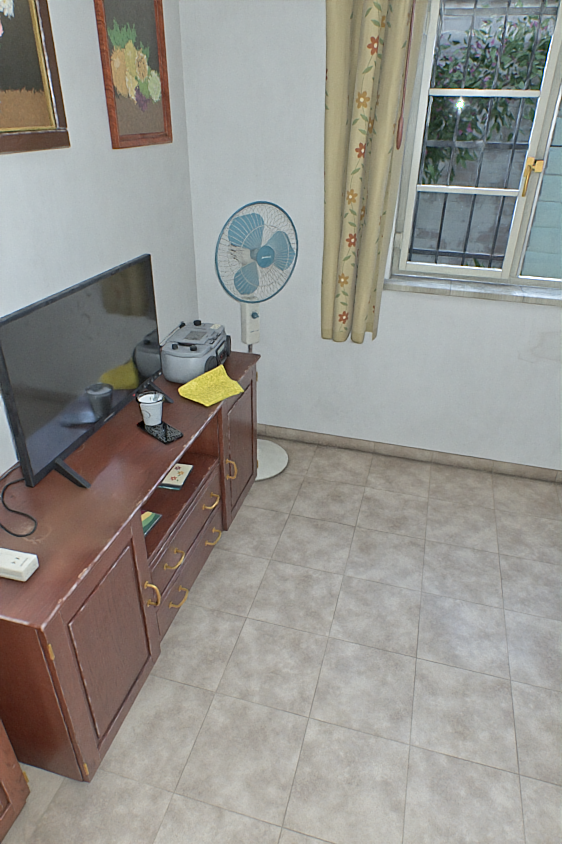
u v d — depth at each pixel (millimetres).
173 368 2007
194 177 2502
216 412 1894
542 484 2738
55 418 1439
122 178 1988
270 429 3054
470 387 2642
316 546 2319
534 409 2612
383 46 1956
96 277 1531
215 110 2342
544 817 1448
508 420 2673
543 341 2450
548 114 2120
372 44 1900
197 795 1477
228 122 2351
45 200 1621
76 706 1304
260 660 1839
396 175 2172
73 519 1381
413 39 1940
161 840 1385
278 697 1725
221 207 2536
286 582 2141
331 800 1473
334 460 2883
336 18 1901
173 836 1393
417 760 1568
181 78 2297
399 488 2684
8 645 1194
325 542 2341
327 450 2965
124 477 1540
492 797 1488
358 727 1648
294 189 2413
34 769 1525
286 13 2109
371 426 2888
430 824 1429
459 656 1868
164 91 2147
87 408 1574
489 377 2594
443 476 2779
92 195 1833
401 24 1853
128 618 1508
